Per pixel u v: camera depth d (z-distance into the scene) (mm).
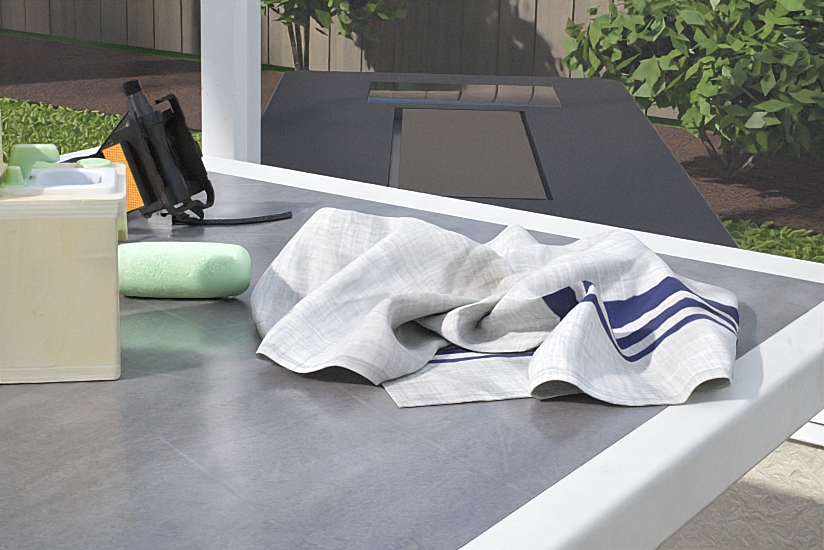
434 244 895
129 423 762
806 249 3913
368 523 663
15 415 768
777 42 4181
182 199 1086
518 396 807
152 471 708
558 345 805
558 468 724
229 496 685
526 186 2420
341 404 793
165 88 5829
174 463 718
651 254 903
